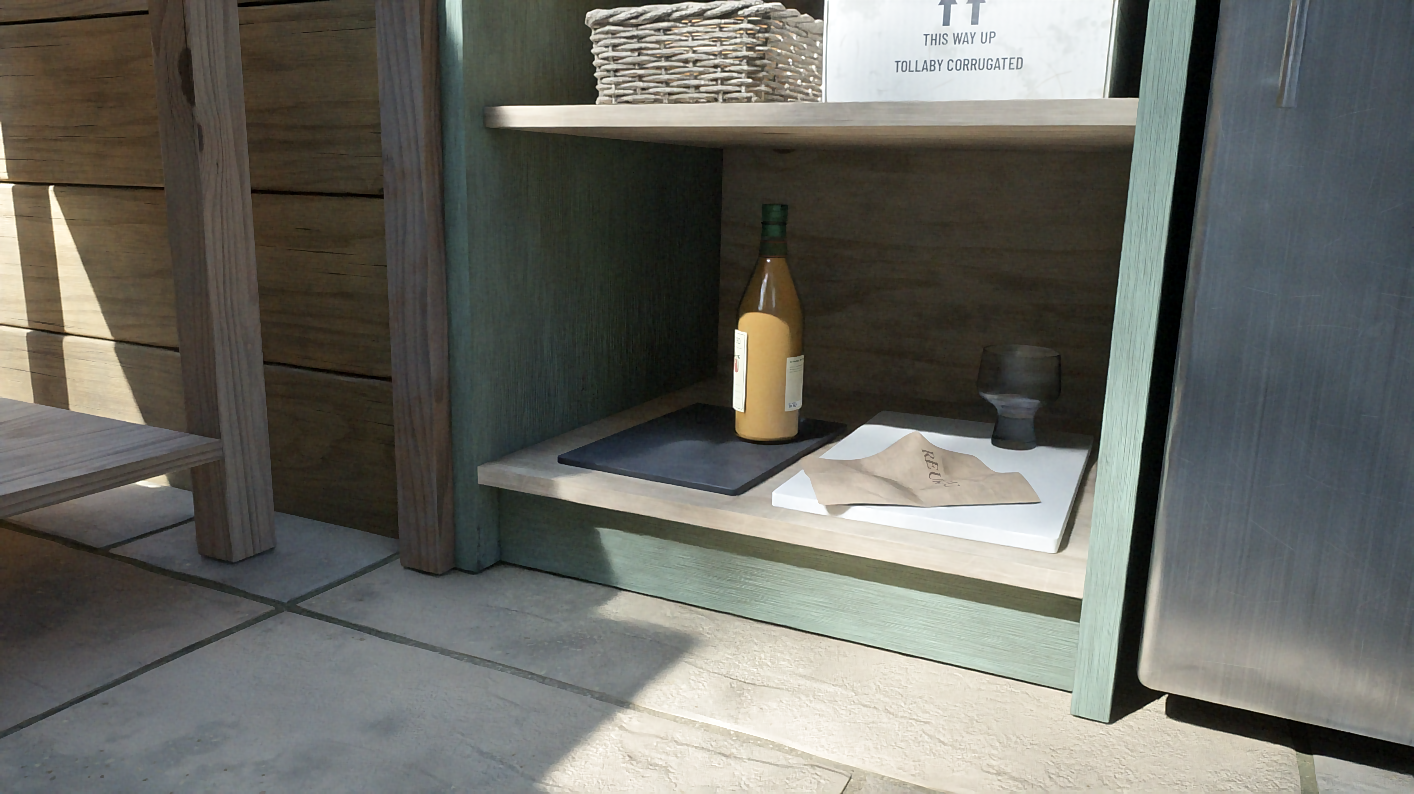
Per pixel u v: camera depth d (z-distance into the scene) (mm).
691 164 1414
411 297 1010
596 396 1253
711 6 890
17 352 1460
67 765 717
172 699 809
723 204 1517
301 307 1190
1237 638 735
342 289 1155
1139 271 729
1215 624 740
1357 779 737
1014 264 1343
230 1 1000
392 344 1034
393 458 1162
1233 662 740
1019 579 815
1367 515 684
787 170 1461
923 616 896
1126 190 1266
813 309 1483
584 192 1176
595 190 1197
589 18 961
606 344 1261
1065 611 838
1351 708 710
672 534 1000
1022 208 1326
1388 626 691
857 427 1256
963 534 866
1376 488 679
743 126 878
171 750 738
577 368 1206
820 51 991
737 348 1129
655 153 1318
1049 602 843
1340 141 652
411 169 981
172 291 1289
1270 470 706
